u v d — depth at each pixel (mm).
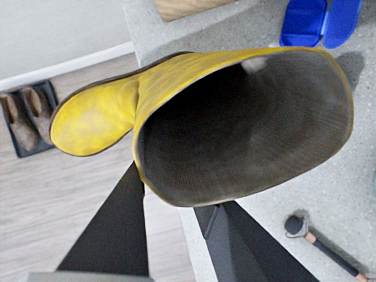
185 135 219
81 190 1447
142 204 107
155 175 135
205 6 434
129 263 77
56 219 1462
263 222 426
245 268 100
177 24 454
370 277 404
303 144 131
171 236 1369
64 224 1455
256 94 188
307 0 424
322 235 414
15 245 1490
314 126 130
